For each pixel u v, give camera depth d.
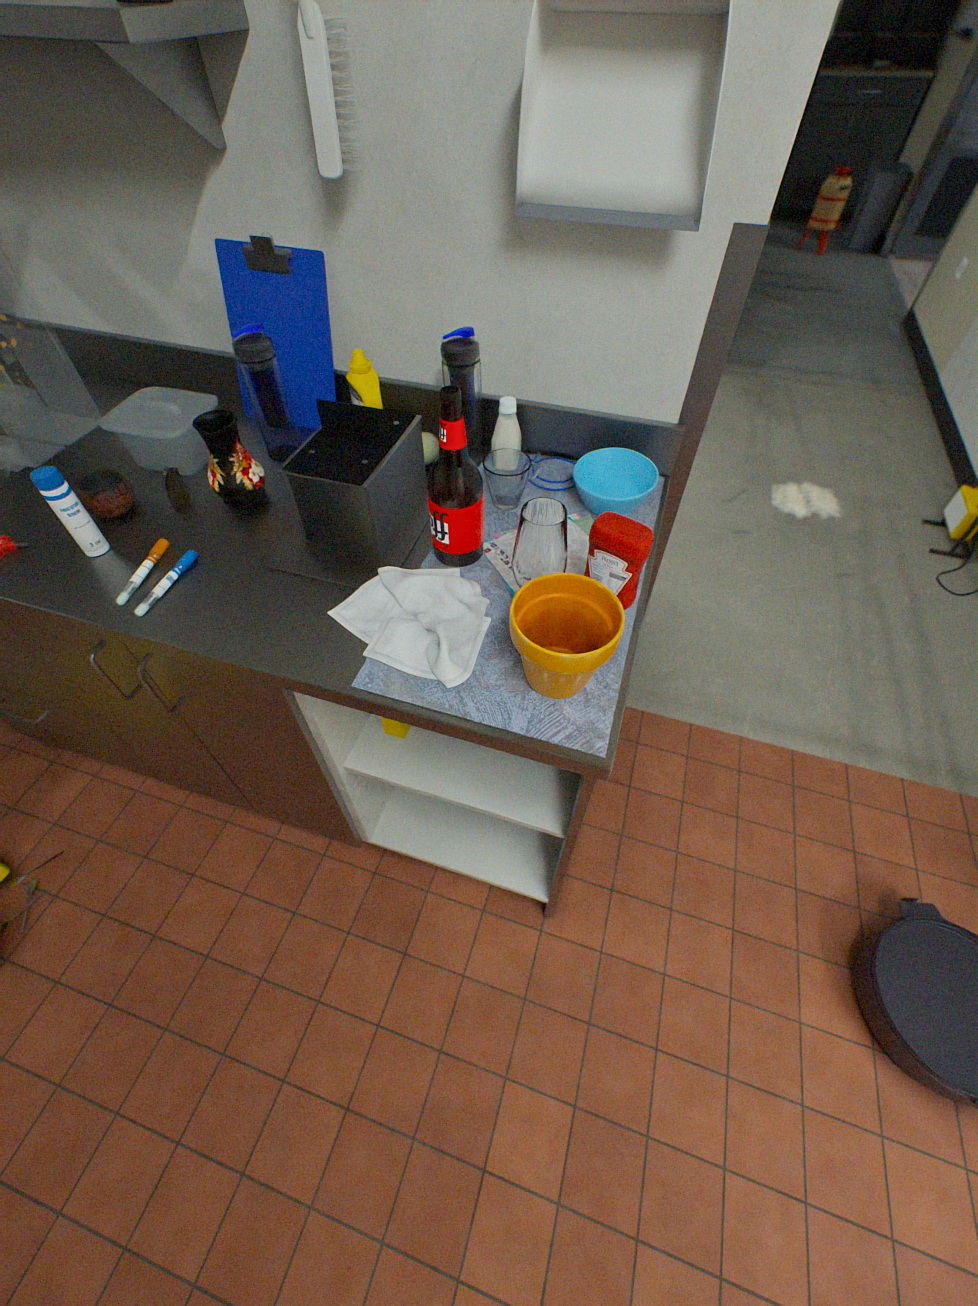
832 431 2.894
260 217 1.008
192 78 0.854
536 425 1.106
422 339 1.079
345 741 1.120
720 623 2.058
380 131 0.861
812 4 0.650
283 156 0.926
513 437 1.056
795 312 3.864
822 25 0.659
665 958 1.368
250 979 1.340
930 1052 1.173
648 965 1.358
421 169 0.880
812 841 1.549
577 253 0.897
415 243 0.960
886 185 4.337
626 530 0.737
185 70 0.841
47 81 0.956
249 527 1.002
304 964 1.360
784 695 1.857
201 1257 1.058
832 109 4.648
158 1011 1.301
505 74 0.771
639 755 1.716
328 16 0.785
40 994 1.324
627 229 0.855
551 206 0.804
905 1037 1.188
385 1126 1.173
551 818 1.068
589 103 0.732
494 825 1.446
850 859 1.519
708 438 2.856
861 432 2.887
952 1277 1.045
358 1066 1.235
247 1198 1.107
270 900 1.452
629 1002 1.310
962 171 4.071
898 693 1.862
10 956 1.374
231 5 0.781
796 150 4.881
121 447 1.166
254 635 0.842
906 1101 1.200
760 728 1.777
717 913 1.432
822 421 2.957
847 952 1.377
